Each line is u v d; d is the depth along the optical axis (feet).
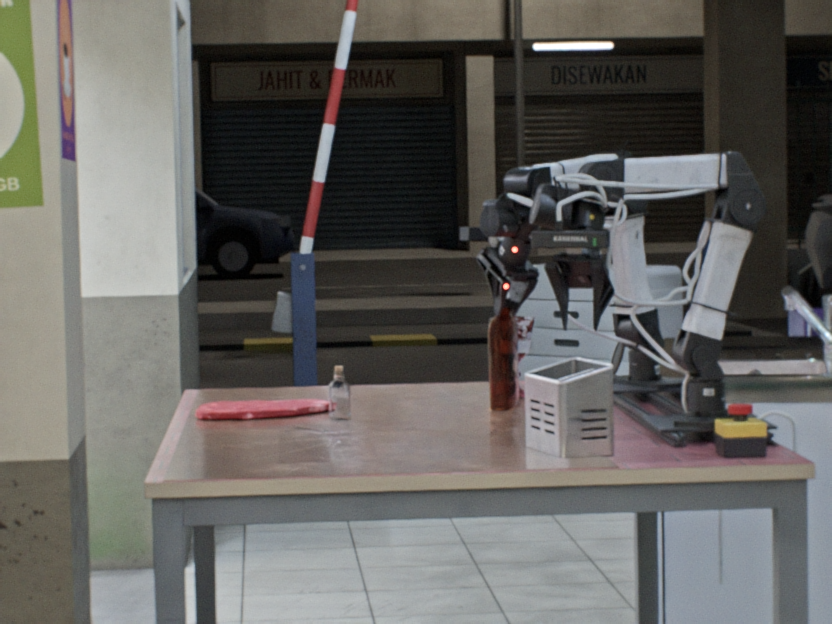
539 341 33.466
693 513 15.511
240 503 10.422
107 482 23.699
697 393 11.617
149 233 23.557
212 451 11.463
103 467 23.685
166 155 23.517
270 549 24.900
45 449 9.900
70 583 9.948
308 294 29.909
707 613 15.544
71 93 10.518
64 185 10.030
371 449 11.411
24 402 9.878
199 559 14.740
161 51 23.440
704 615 15.548
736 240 11.575
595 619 20.672
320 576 23.166
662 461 10.741
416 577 22.995
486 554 24.292
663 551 15.839
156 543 10.409
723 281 11.594
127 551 23.765
